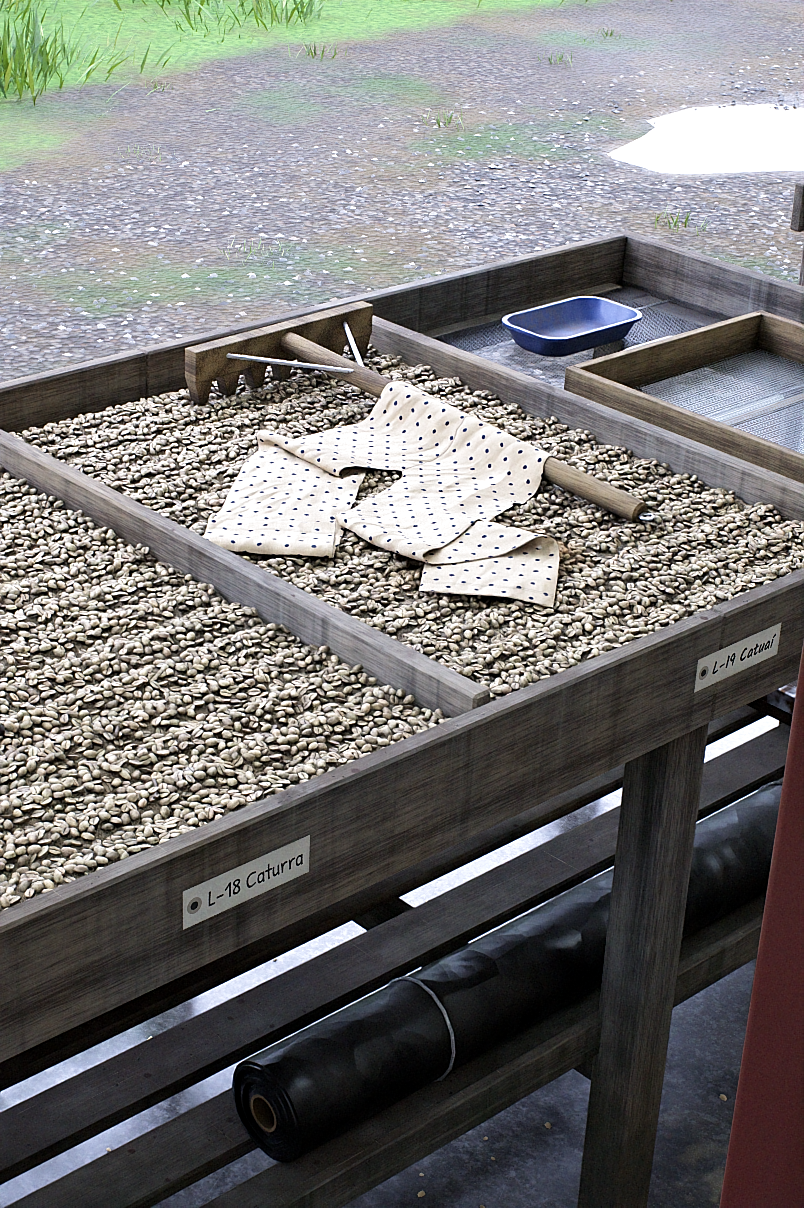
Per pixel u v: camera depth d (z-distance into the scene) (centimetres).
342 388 264.0
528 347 287.4
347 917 249.0
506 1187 254.8
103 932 158.1
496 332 295.5
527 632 205.4
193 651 198.3
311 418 253.5
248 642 201.3
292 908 172.5
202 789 177.9
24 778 178.3
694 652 200.3
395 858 179.7
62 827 170.2
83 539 220.5
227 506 229.2
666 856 214.4
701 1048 280.8
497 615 208.1
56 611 205.4
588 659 201.8
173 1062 222.3
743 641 205.6
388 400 251.2
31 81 734.7
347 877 176.1
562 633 206.6
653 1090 230.3
